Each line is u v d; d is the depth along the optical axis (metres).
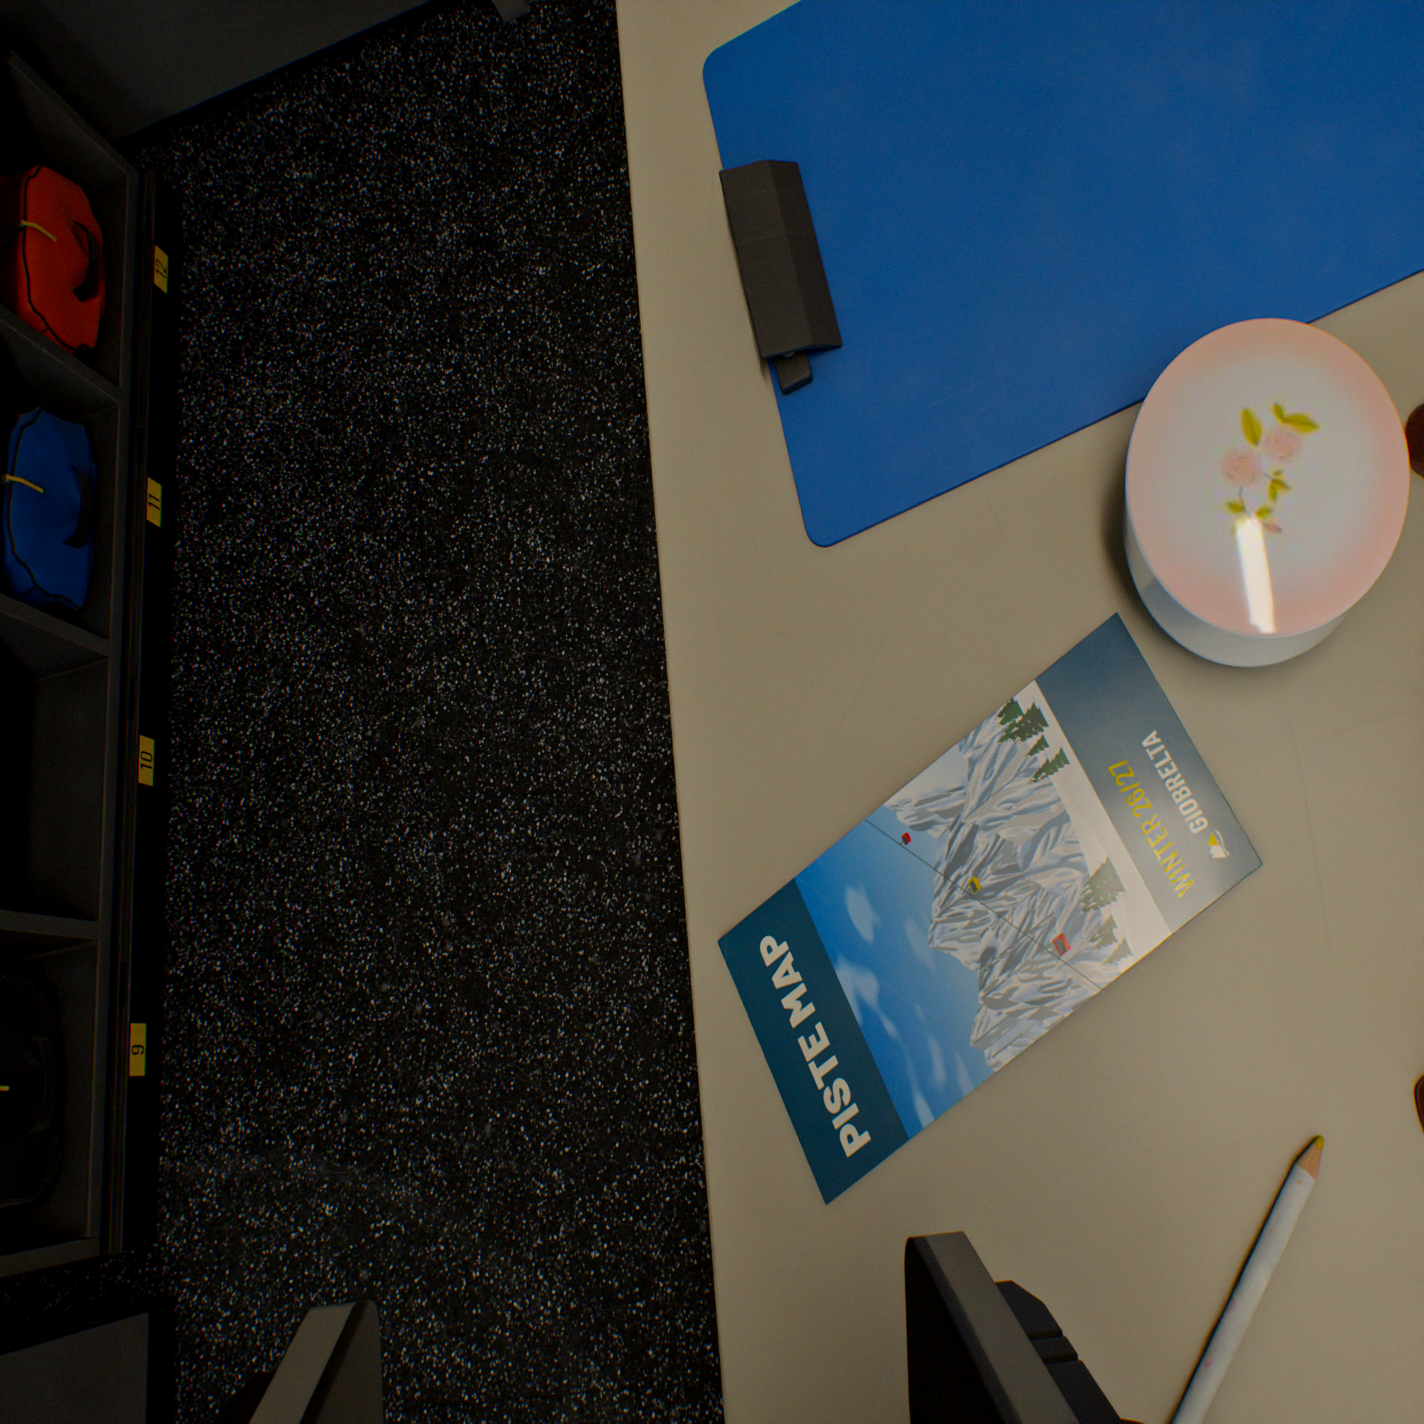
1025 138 0.500
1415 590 0.422
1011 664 0.460
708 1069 0.465
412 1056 1.320
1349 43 0.465
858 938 0.454
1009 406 0.478
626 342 1.421
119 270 1.539
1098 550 0.459
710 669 0.499
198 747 1.496
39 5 1.470
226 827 1.459
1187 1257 0.402
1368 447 0.380
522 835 1.333
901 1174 0.436
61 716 1.418
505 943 1.313
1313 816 0.417
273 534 1.527
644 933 1.266
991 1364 0.103
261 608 1.509
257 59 1.588
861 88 0.529
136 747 1.407
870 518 0.487
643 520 1.366
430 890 1.355
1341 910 0.409
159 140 1.737
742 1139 0.456
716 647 0.500
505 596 1.402
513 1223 1.247
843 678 0.480
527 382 1.453
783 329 0.498
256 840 1.441
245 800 1.458
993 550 0.472
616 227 1.458
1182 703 0.438
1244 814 0.424
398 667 1.428
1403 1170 0.388
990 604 0.468
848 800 0.469
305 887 1.407
